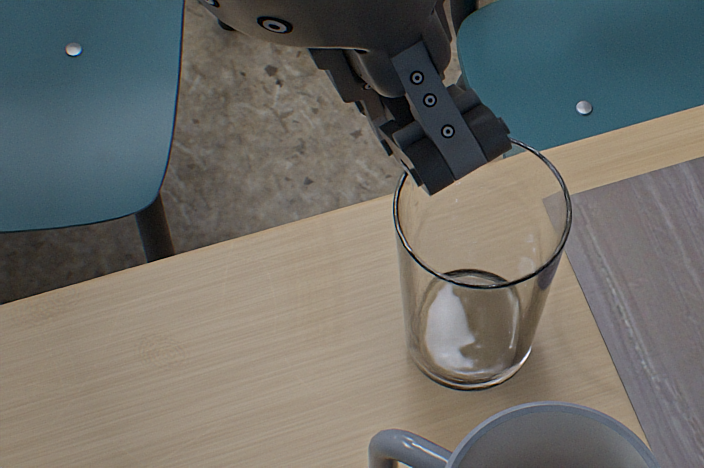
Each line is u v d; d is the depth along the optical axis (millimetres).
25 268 1621
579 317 814
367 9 443
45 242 1635
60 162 1158
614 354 806
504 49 1213
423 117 481
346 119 1722
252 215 1665
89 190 1154
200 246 1646
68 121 1167
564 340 808
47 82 1179
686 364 806
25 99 1173
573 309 816
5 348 784
